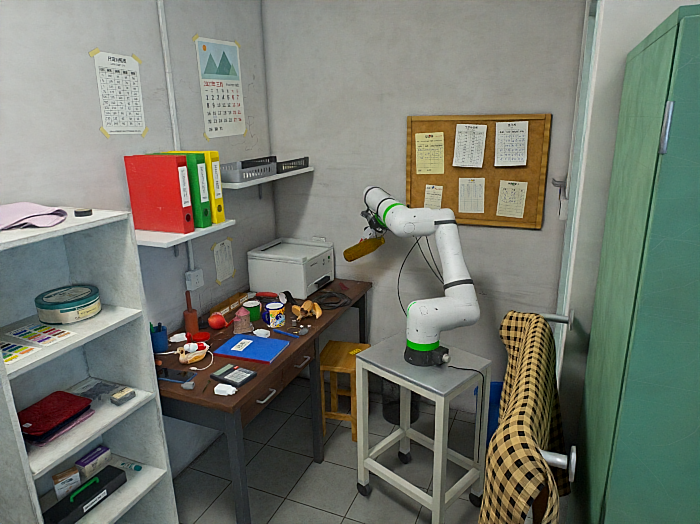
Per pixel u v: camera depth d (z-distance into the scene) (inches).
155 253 86.17
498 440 24.57
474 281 106.09
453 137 98.97
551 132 92.36
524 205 97.18
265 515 86.94
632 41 32.26
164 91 84.53
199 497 91.36
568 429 41.21
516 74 91.99
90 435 61.25
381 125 104.71
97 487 68.56
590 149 34.92
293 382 129.64
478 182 99.43
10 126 61.73
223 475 96.80
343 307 100.64
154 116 83.02
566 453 41.86
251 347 82.88
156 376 70.36
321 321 94.13
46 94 65.58
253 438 107.63
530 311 103.12
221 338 87.91
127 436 75.81
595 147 34.76
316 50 105.78
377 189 95.90
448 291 80.82
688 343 18.99
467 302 79.03
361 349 108.35
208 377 74.95
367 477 89.87
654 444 20.54
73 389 71.71
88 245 67.46
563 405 40.81
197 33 90.45
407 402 94.56
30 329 61.41
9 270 62.69
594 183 35.41
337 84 106.02
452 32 94.32
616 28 32.41
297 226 119.69
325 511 87.53
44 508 67.68
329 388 126.46
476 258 104.54
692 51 16.52
